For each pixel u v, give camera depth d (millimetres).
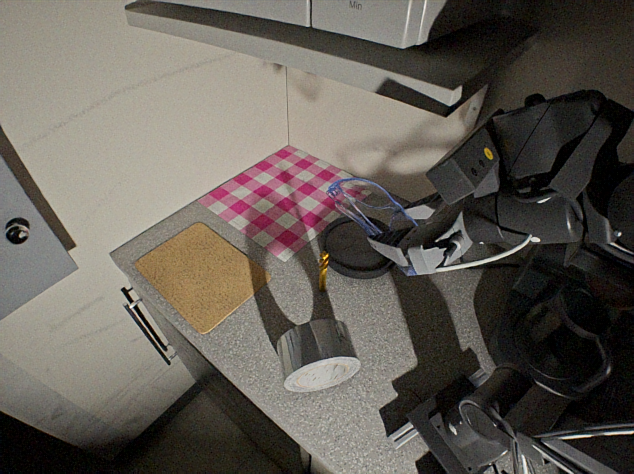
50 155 536
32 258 507
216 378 699
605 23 429
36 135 503
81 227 646
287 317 629
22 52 431
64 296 681
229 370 552
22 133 484
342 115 867
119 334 864
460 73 292
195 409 1326
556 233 227
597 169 191
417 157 795
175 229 785
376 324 624
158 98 651
